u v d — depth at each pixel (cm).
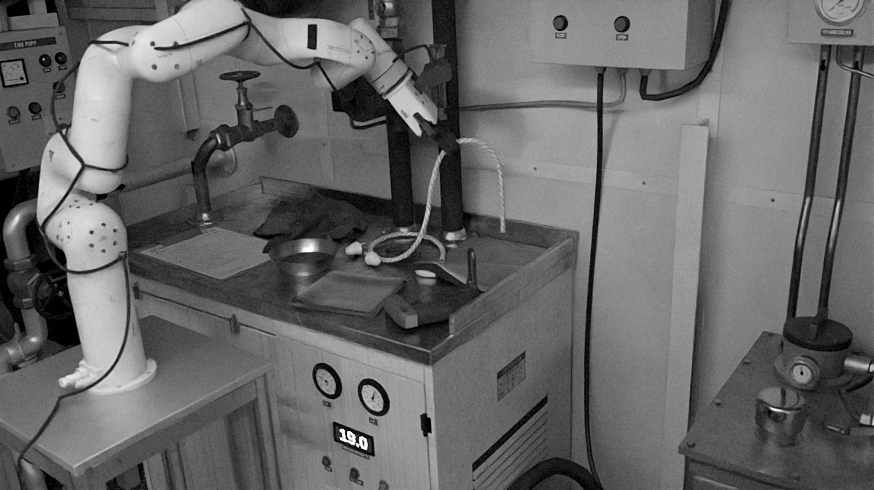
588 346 183.6
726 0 142.8
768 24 142.1
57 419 128.5
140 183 216.6
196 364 143.7
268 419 145.6
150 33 121.0
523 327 165.0
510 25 171.5
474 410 154.4
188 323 180.5
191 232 197.7
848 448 119.9
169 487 174.8
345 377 154.0
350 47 142.2
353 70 144.9
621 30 142.8
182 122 234.6
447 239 186.5
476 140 163.2
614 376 183.6
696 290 157.5
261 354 168.1
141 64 121.2
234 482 189.9
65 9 251.2
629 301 175.4
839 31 126.0
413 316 143.5
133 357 136.7
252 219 209.0
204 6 124.8
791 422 118.9
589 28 146.2
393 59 154.3
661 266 168.4
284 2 177.4
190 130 245.5
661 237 166.4
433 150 193.4
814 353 133.7
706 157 148.4
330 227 199.9
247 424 179.2
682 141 149.9
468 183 190.8
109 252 129.0
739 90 148.4
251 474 184.5
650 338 175.2
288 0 177.2
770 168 149.5
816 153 138.9
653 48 140.6
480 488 161.0
